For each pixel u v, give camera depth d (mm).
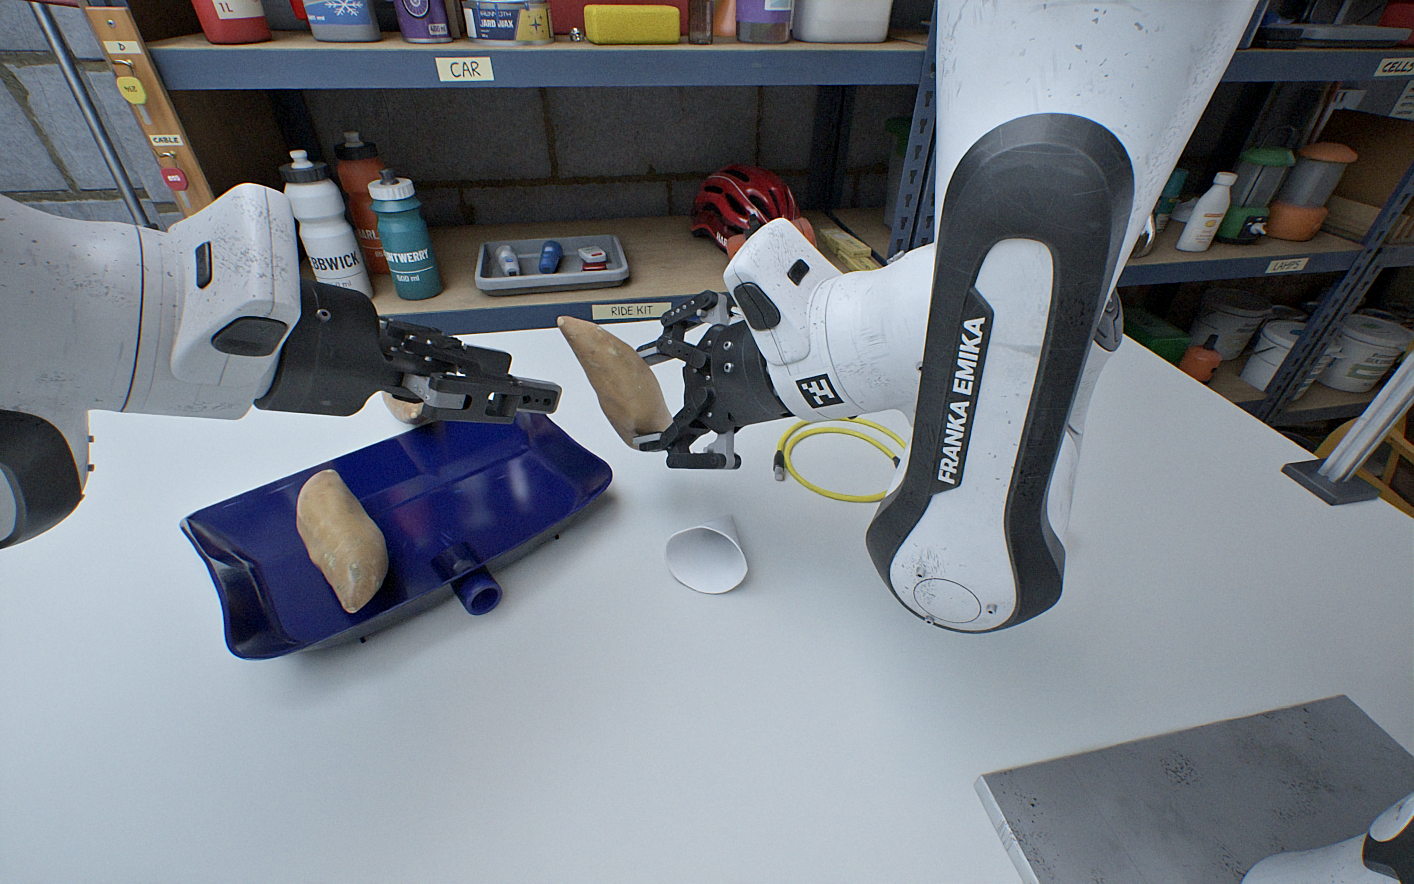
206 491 638
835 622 524
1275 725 440
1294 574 576
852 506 639
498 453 680
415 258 1007
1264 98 1529
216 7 771
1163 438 745
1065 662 497
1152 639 516
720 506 635
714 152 1382
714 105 1325
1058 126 204
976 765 431
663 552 583
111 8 717
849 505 640
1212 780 409
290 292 271
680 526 611
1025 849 374
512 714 454
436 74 828
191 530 567
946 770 428
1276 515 640
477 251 1233
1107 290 225
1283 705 471
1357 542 611
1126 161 203
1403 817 280
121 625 508
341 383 339
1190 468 700
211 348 277
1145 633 521
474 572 511
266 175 1093
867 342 346
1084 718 460
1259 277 1919
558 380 823
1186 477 687
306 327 320
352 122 1214
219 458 680
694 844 388
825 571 568
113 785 409
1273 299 1986
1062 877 363
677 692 470
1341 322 1458
